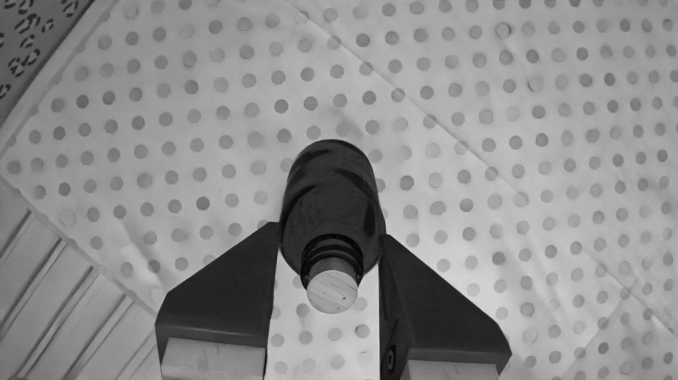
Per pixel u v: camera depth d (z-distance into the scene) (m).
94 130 0.395
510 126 0.404
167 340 0.113
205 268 0.135
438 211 0.404
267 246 0.152
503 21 0.402
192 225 0.399
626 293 0.411
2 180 0.394
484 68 0.402
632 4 0.405
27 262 0.397
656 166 0.409
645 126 0.407
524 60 0.403
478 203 0.405
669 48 0.406
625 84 0.406
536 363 0.410
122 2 0.393
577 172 0.407
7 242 0.399
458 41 0.401
